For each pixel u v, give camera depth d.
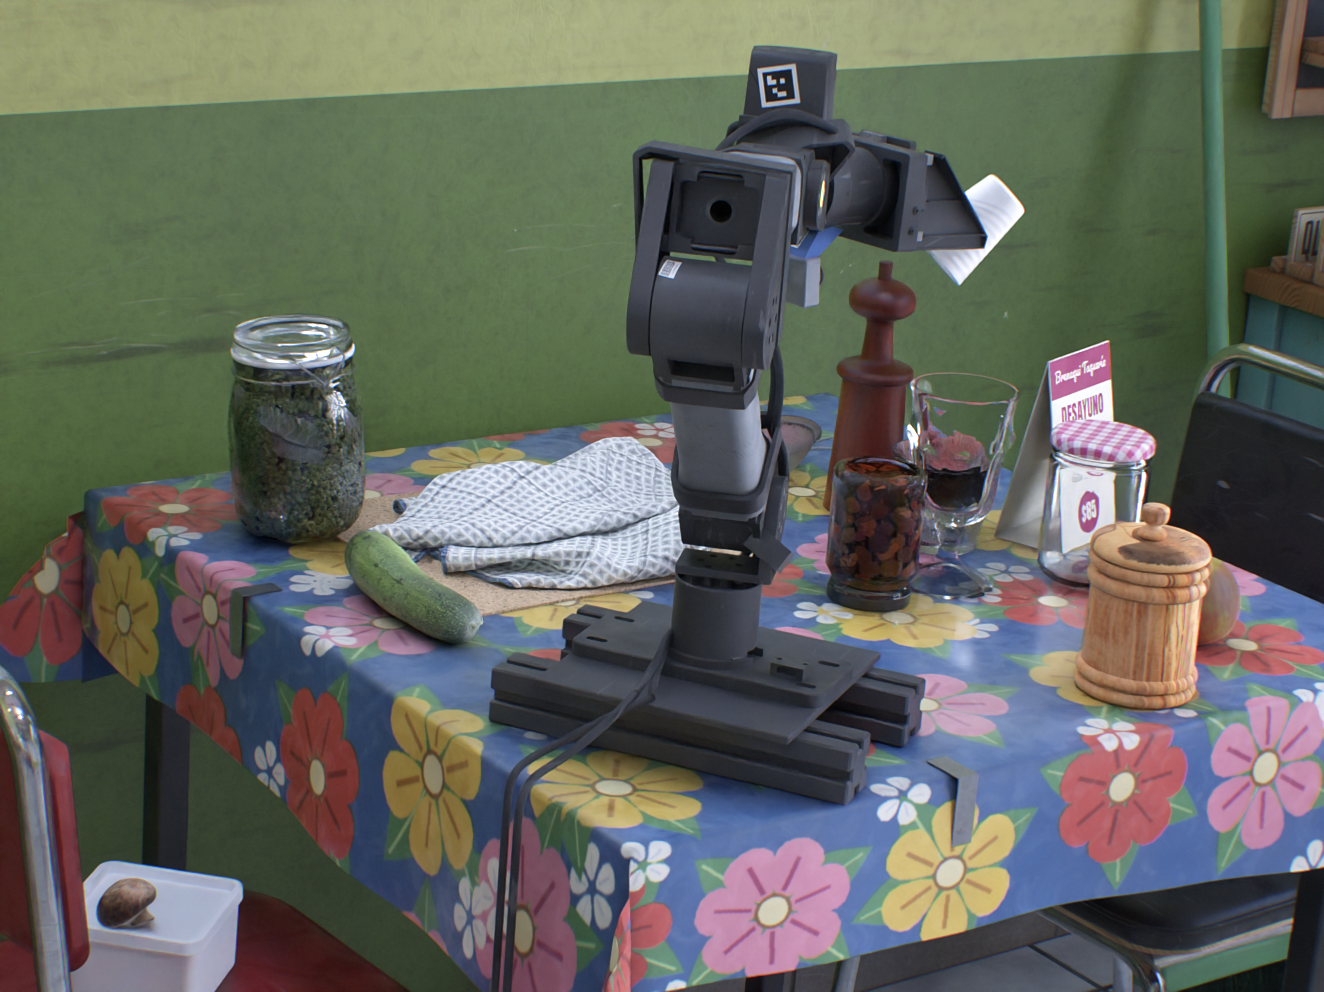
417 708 2.113
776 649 2.115
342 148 2.671
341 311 2.721
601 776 2.021
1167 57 3.238
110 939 2.239
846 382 2.569
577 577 2.359
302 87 2.630
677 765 2.047
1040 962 3.489
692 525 2.057
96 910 2.252
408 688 2.145
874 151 2.188
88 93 2.513
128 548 2.456
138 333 2.606
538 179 2.804
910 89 3.039
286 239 2.665
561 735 2.076
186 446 2.668
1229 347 2.937
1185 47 3.251
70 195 2.530
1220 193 3.207
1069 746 2.132
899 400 2.568
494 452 2.696
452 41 2.706
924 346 3.155
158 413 2.641
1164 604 2.187
